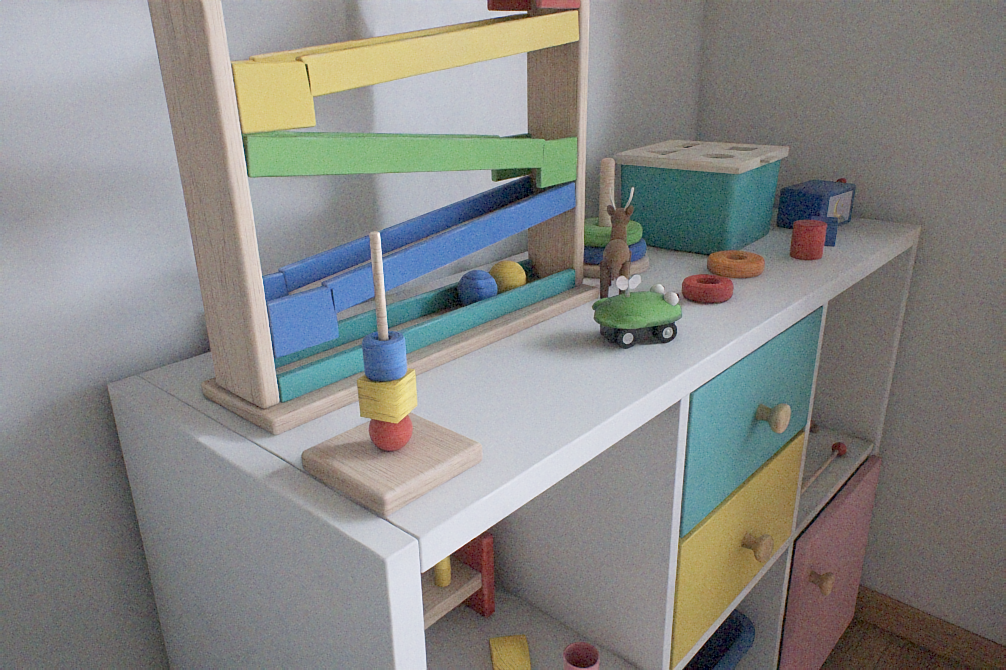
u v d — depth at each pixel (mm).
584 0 746
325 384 615
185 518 629
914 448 1277
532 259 881
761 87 1275
